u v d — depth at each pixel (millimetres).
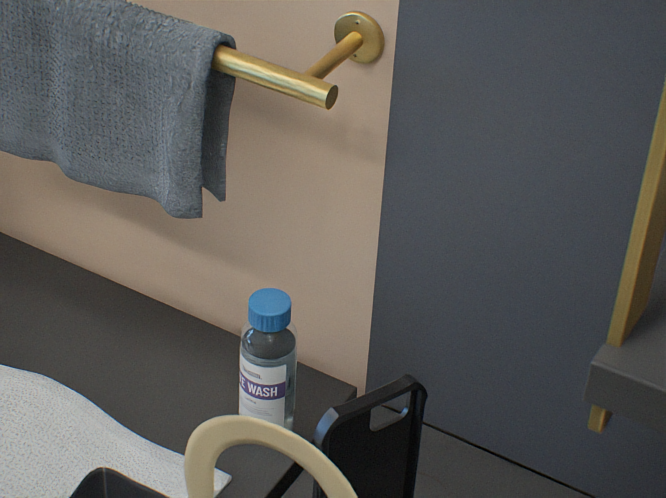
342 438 864
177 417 1047
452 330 989
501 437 1020
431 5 855
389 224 966
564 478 1009
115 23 903
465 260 948
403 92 901
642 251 541
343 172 990
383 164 968
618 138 837
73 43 924
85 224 1166
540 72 841
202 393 1068
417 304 993
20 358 1088
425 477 1012
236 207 1064
